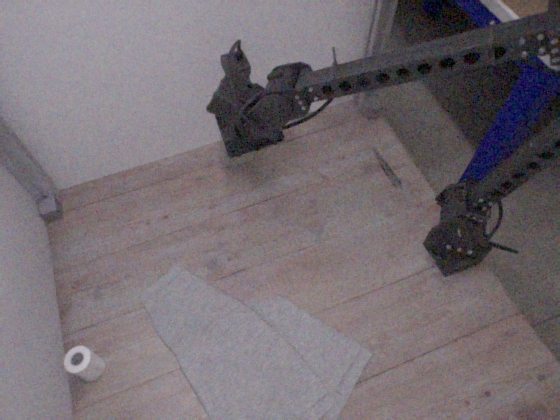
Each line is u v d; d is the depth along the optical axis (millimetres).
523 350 817
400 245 934
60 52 759
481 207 744
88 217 983
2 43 712
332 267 910
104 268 917
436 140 2221
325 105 675
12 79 767
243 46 892
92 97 855
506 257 1880
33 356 701
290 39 922
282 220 970
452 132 2247
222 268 913
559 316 1745
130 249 939
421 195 999
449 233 788
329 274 902
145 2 745
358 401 776
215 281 898
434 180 2094
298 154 1066
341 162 1051
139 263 922
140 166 1055
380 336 835
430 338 831
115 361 819
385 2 887
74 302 880
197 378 795
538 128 2250
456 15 2737
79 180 1021
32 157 905
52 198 968
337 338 817
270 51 928
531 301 1778
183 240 949
